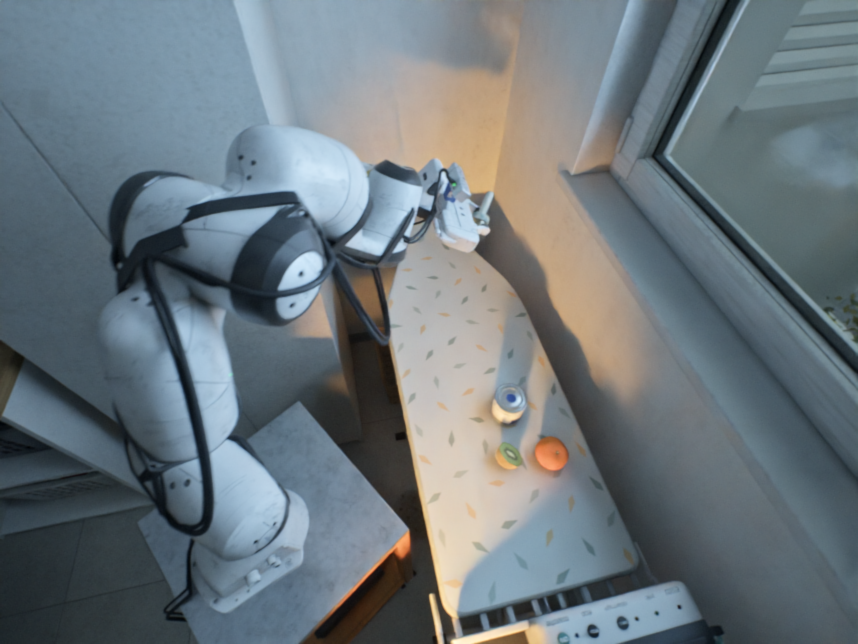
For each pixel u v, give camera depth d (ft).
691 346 2.443
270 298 1.223
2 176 2.203
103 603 4.987
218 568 2.370
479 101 4.320
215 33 1.913
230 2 1.838
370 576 4.244
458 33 3.784
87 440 4.289
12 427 3.850
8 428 3.842
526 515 2.887
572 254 3.619
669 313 2.586
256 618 2.457
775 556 2.136
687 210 2.658
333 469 2.967
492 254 5.713
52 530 5.454
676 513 2.840
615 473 3.527
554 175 3.696
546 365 3.591
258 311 1.241
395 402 6.451
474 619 4.897
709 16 2.331
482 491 2.981
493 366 3.585
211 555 2.396
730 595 2.482
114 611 4.941
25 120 2.026
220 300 1.276
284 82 3.409
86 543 5.364
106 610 4.947
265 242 1.207
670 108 2.733
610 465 3.585
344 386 4.653
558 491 2.981
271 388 4.371
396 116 4.262
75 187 2.326
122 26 1.825
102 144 2.182
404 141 4.494
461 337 3.762
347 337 6.611
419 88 4.092
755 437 2.119
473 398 3.408
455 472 3.059
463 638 2.381
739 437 2.132
